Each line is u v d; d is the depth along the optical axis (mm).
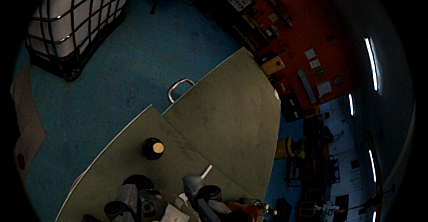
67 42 373
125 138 215
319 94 2909
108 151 183
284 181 2566
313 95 3122
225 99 469
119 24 1113
